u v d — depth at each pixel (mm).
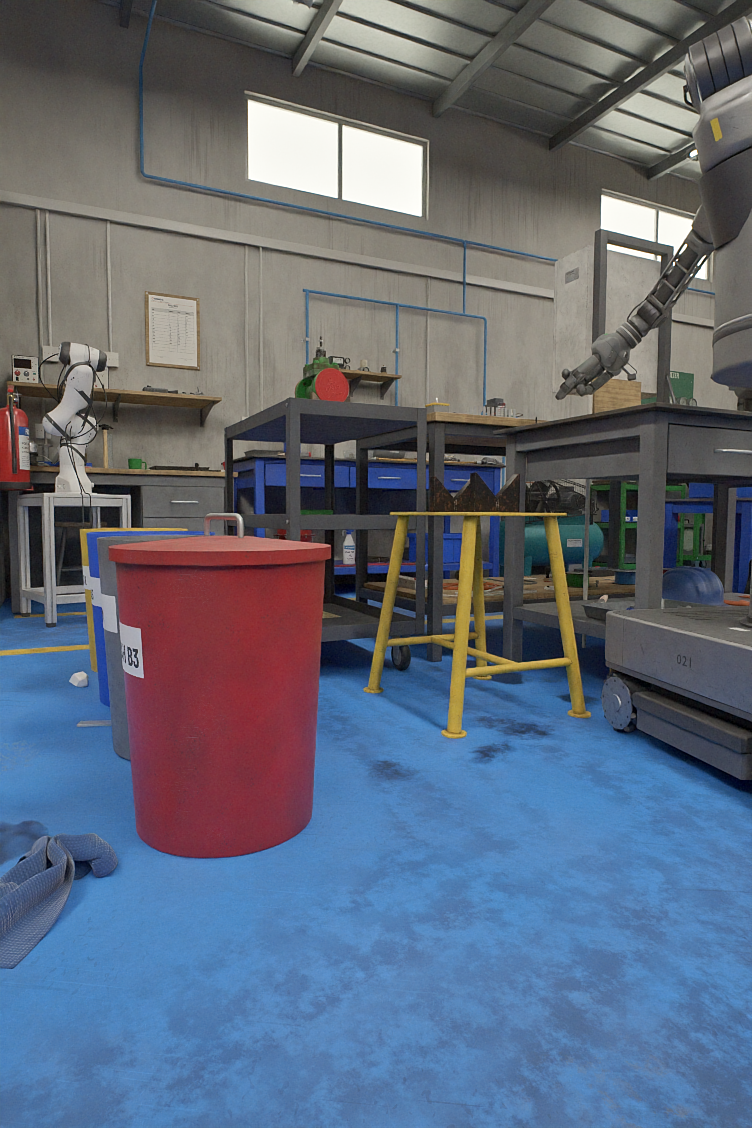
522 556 2347
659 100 5030
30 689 1990
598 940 828
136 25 4184
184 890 934
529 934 839
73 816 1159
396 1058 646
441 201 5168
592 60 4623
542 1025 689
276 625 1015
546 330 5667
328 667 2298
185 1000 722
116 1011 705
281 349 4713
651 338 3138
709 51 1293
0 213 3943
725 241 1370
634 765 1410
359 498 2902
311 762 1126
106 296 4216
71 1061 639
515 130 5409
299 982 751
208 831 1014
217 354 4529
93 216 4118
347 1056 648
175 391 4110
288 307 4715
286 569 1016
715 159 1337
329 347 4862
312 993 734
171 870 986
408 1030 681
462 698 1598
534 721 1708
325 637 2074
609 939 830
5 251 3967
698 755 1344
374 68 4724
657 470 1787
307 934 837
